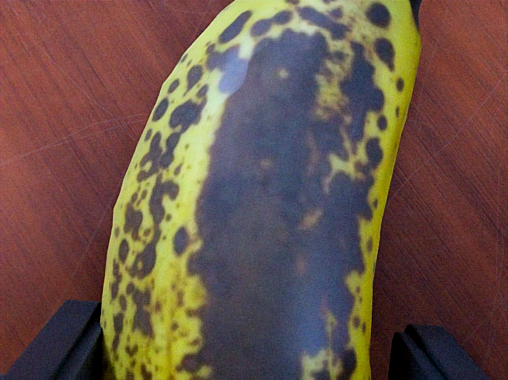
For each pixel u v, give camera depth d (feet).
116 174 0.376
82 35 0.383
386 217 0.380
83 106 0.379
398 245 0.378
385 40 0.304
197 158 0.274
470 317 0.376
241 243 0.263
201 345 0.255
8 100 0.377
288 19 0.294
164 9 0.387
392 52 0.305
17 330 0.364
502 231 0.382
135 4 0.386
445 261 0.379
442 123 0.387
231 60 0.289
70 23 0.383
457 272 0.378
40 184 0.373
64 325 0.286
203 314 0.258
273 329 0.258
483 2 0.396
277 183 0.270
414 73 0.318
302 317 0.264
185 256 0.263
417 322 0.374
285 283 0.263
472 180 0.384
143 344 0.268
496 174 0.385
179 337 0.257
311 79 0.285
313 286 0.269
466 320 0.376
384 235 0.379
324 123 0.282
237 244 0.263
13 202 0.371
